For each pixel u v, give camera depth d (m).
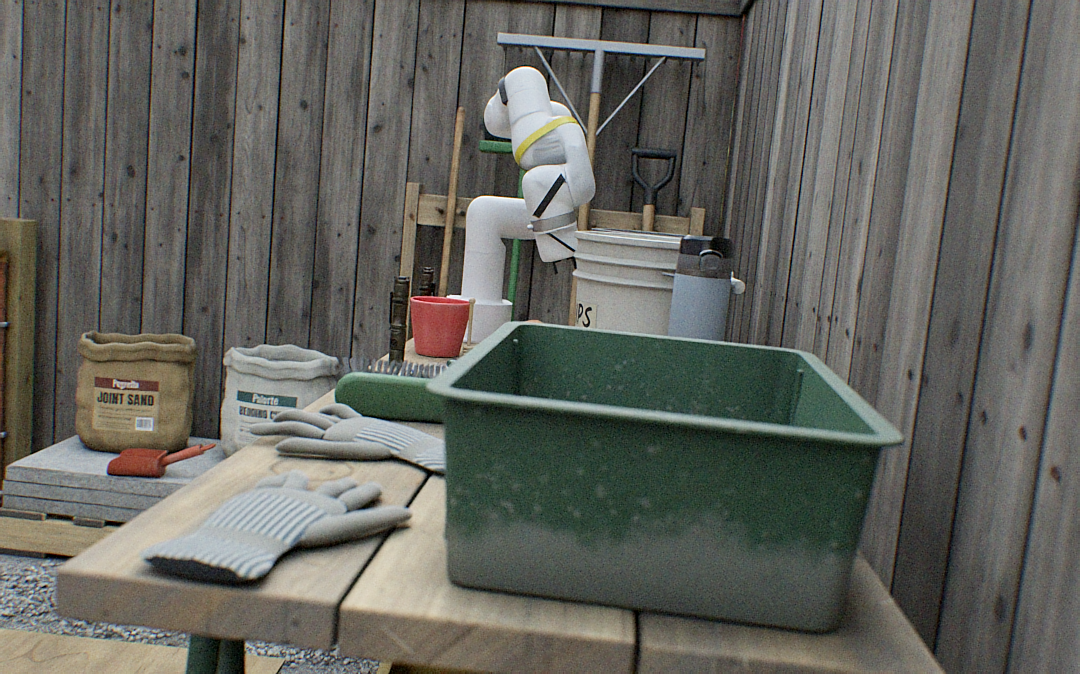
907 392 1.020
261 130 3.101
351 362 1.283
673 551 0.707
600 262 1.562
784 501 0.690
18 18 3.119
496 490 0.714
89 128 3.144
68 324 3.228
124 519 2.692
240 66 3.081
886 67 1.239
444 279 2.918
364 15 3.031
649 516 0.704
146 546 0.763
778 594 0.704
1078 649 0.623
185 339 3.019
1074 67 0.710
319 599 0.696
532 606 0.715
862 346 1.221
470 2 3.003
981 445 0.812
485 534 0.722
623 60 2.987
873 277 1.201
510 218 1.950
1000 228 0.818
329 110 3.075
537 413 0.699
